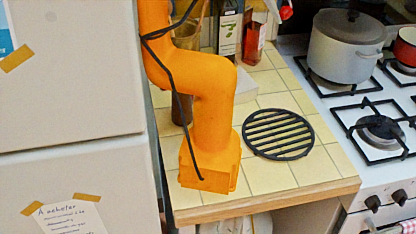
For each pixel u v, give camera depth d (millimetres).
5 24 374
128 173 575
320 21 1059
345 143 954
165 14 626
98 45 417
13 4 363
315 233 1122
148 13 592
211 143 744
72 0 375
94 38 410
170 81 655
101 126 499
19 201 565
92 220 636
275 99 1017
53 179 548
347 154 926
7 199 556
